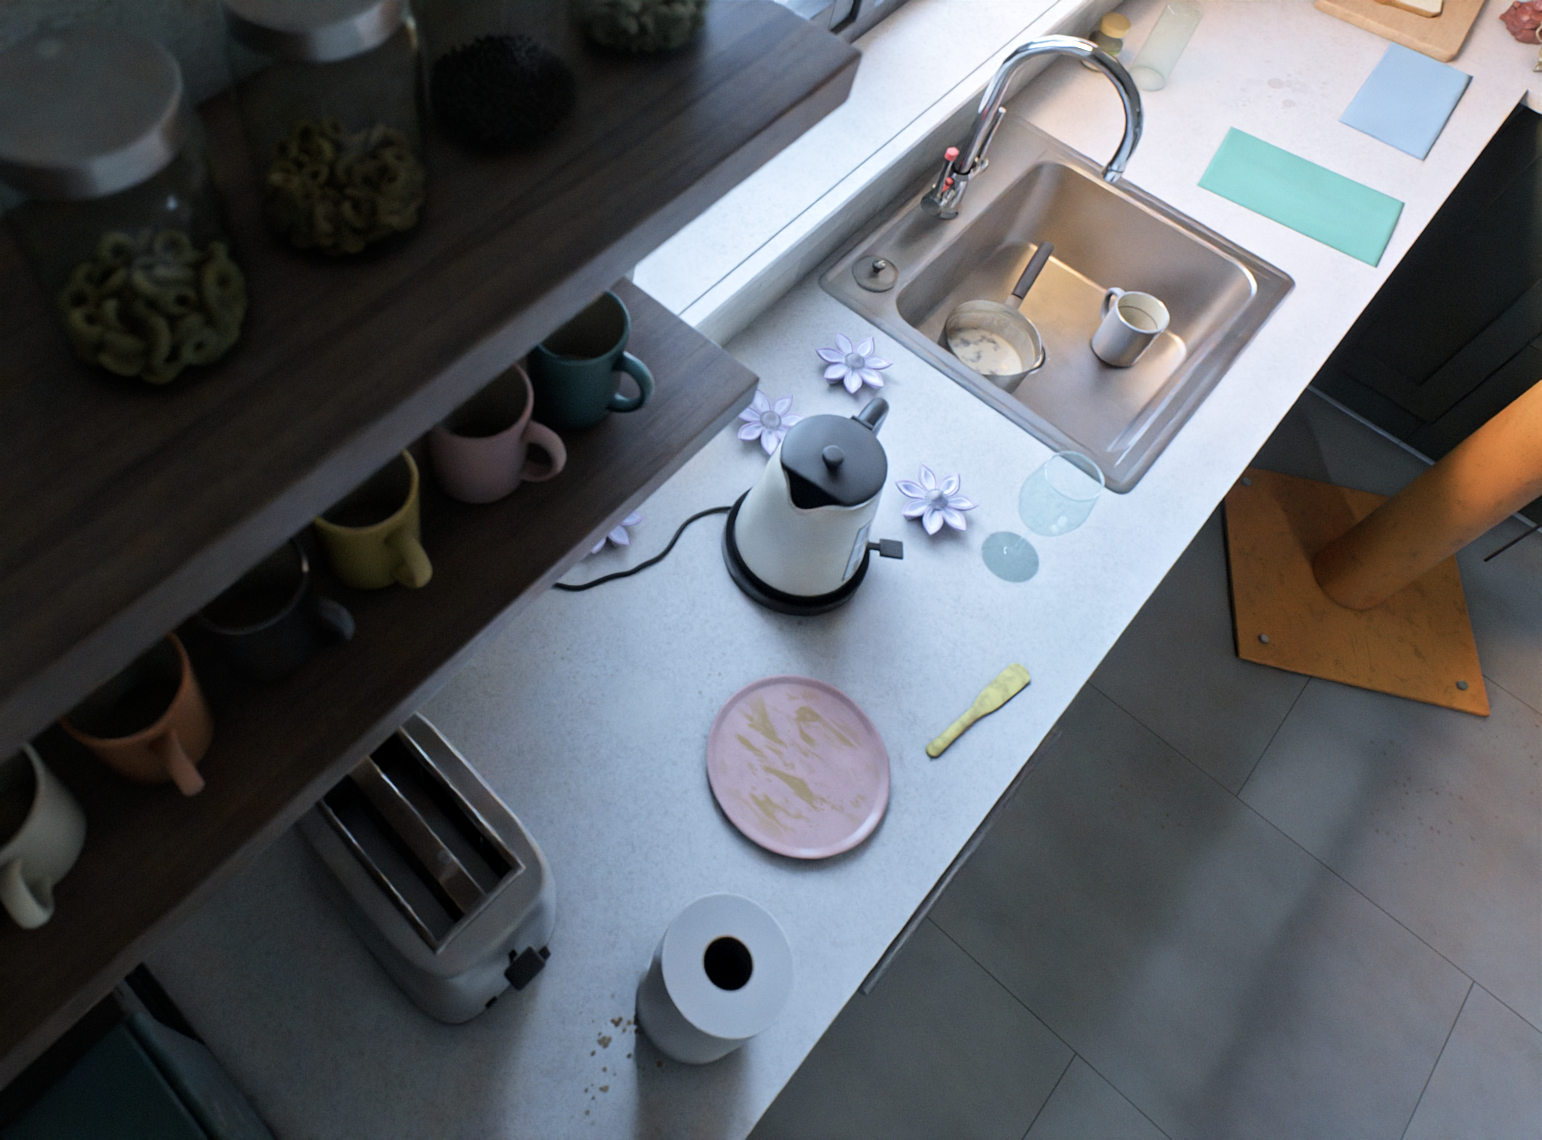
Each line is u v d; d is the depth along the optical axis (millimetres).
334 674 819
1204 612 2421
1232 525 2528
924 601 1408
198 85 646
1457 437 2509
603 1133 1085
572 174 632
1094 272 1926
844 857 1235
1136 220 1822
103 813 759
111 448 522
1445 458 2138
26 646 468
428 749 1091
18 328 558
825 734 1300
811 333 1637
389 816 1054
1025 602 1413
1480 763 2261
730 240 1502
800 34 708
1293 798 2207
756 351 1615
